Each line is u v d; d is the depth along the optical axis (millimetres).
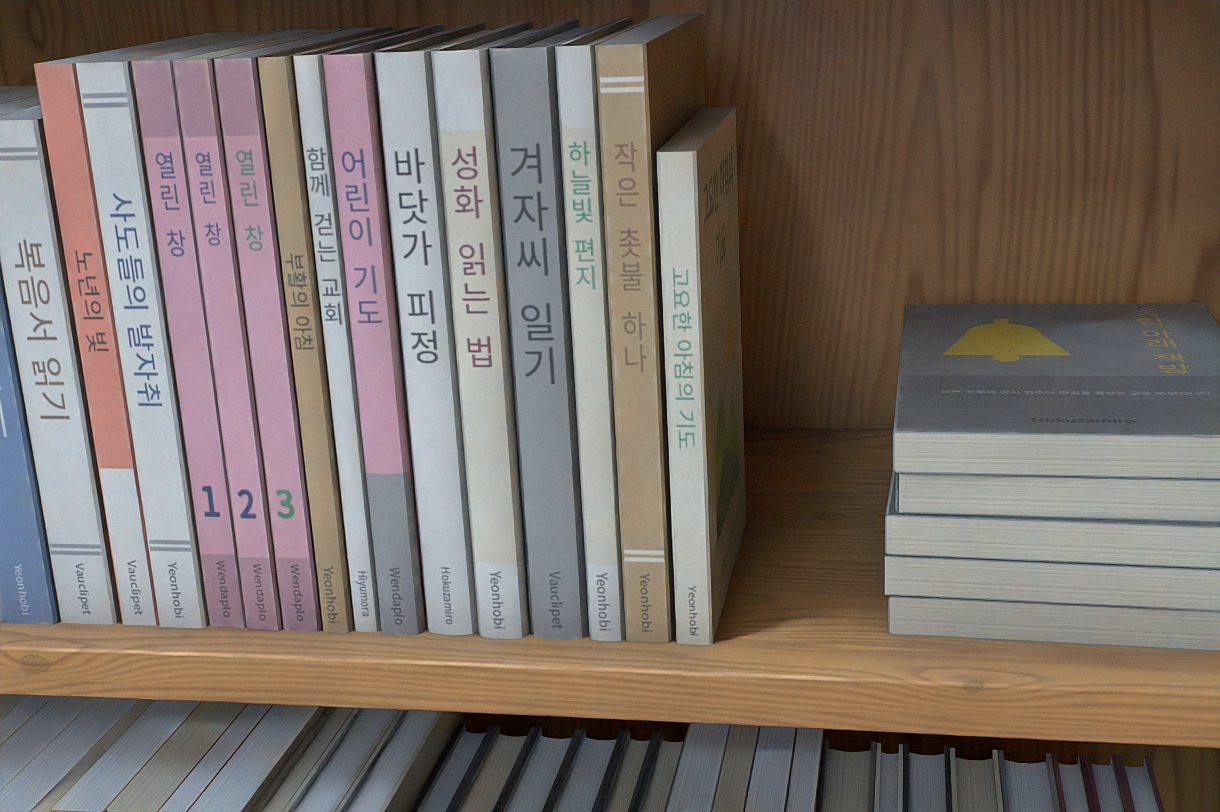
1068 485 572
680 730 918
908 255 811
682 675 583
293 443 608
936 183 797
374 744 731
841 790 710
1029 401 604
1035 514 577
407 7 819
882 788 710
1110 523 570
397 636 623
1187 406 588
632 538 595
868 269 816
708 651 597
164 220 592
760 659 588
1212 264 785
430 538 611
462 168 562
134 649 625
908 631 601
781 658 588
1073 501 573
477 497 600
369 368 592
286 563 625
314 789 702
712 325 595
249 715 754
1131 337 682
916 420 588
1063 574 580
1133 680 559
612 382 580
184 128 577
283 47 608
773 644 600
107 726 762
